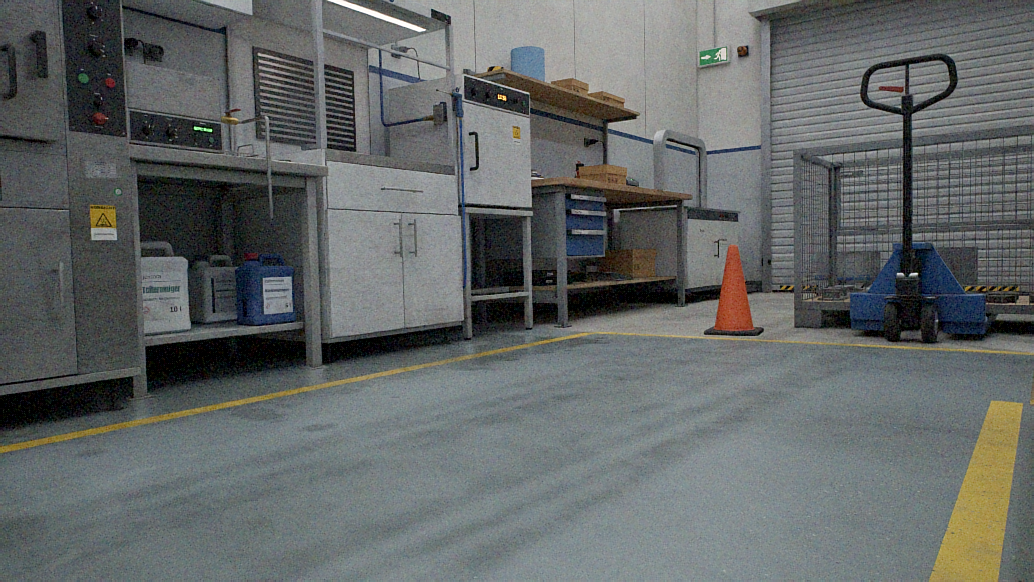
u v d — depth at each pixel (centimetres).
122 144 212.3
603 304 611.6
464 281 360.2
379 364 295.5
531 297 421.4
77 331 202.9
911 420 179.1
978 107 623.4
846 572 96.0
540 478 139.1
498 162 392.8
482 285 465.6
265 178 270.1
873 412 188.7
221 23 315.0
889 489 128.5
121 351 212.5
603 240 471.2
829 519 114.8
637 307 574.9
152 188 294.7
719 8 753.8
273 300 282.0
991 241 619.9
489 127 386.2
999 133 341.0
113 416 206.7
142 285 246.6
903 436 164.2
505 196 398.2
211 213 322.8
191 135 248.5
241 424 192.1
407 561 102.5
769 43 714.1
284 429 185.1
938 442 158.6
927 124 644.8
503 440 168.5
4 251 188.3
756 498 125.2
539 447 161.6
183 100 246.5
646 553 103.3
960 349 299.4
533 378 252.7
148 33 299.9
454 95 352.5
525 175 413.4
